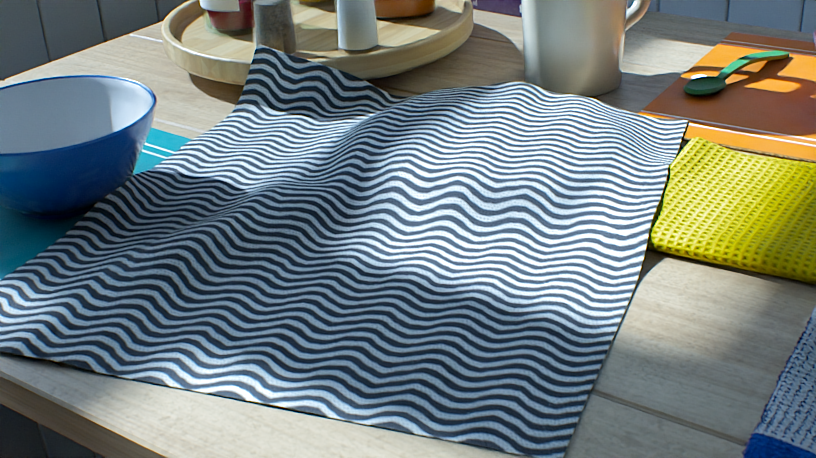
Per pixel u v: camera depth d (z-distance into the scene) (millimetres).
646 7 1022
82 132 875
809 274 676
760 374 604
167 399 610
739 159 818
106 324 673
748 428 564
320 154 881
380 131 870
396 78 1044
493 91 935
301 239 761
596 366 616
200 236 742
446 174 793
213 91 1037
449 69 1058
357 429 579
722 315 657
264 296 700
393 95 991
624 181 788
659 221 738
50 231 791
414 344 643
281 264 734
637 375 608
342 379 617
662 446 555
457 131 860
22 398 637
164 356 646
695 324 650
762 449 505
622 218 745
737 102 941
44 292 712
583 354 627
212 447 571
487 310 671
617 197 772
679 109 934
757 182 785
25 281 726
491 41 1126
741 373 605
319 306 685
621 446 556
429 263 725
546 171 795
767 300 669
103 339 660
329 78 976
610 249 724
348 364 629
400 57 992
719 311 661
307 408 594
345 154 852
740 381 599
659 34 1119
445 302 682
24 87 866
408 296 690
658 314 662
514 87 935
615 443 558
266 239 754
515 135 851
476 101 911
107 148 765
